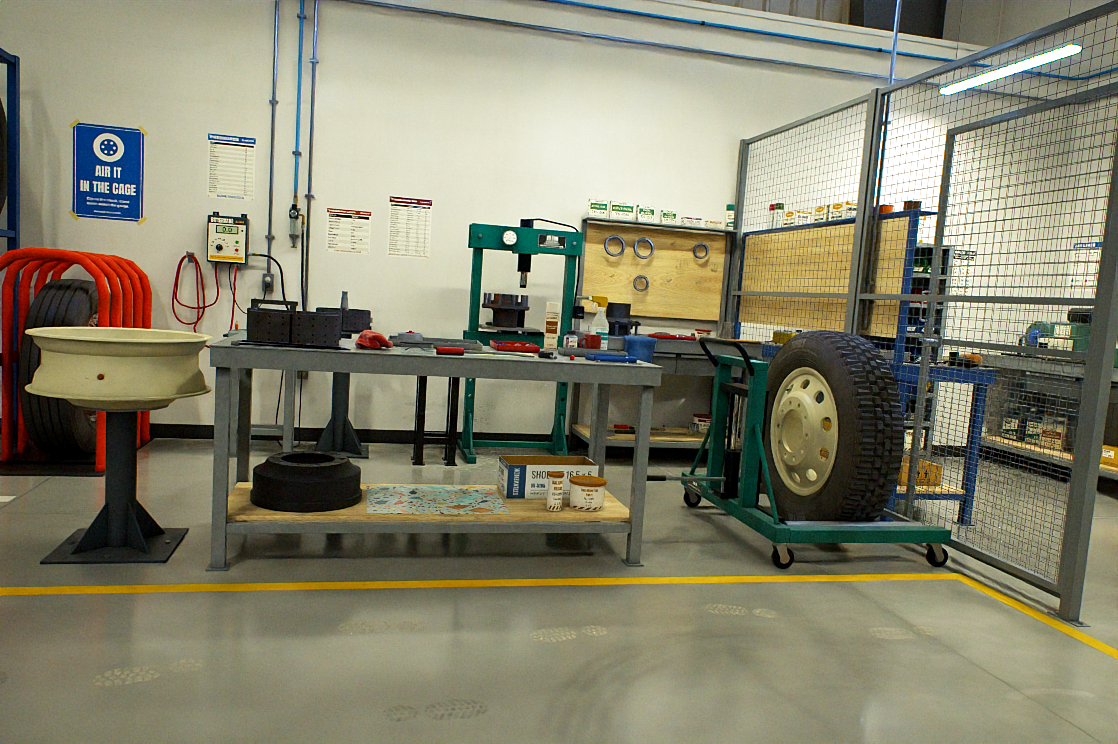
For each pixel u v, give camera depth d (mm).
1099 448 3203
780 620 3069
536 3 5872
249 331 3334
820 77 6425
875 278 4725
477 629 2800
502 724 2196
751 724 2286
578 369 3397
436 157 5835
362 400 5909
